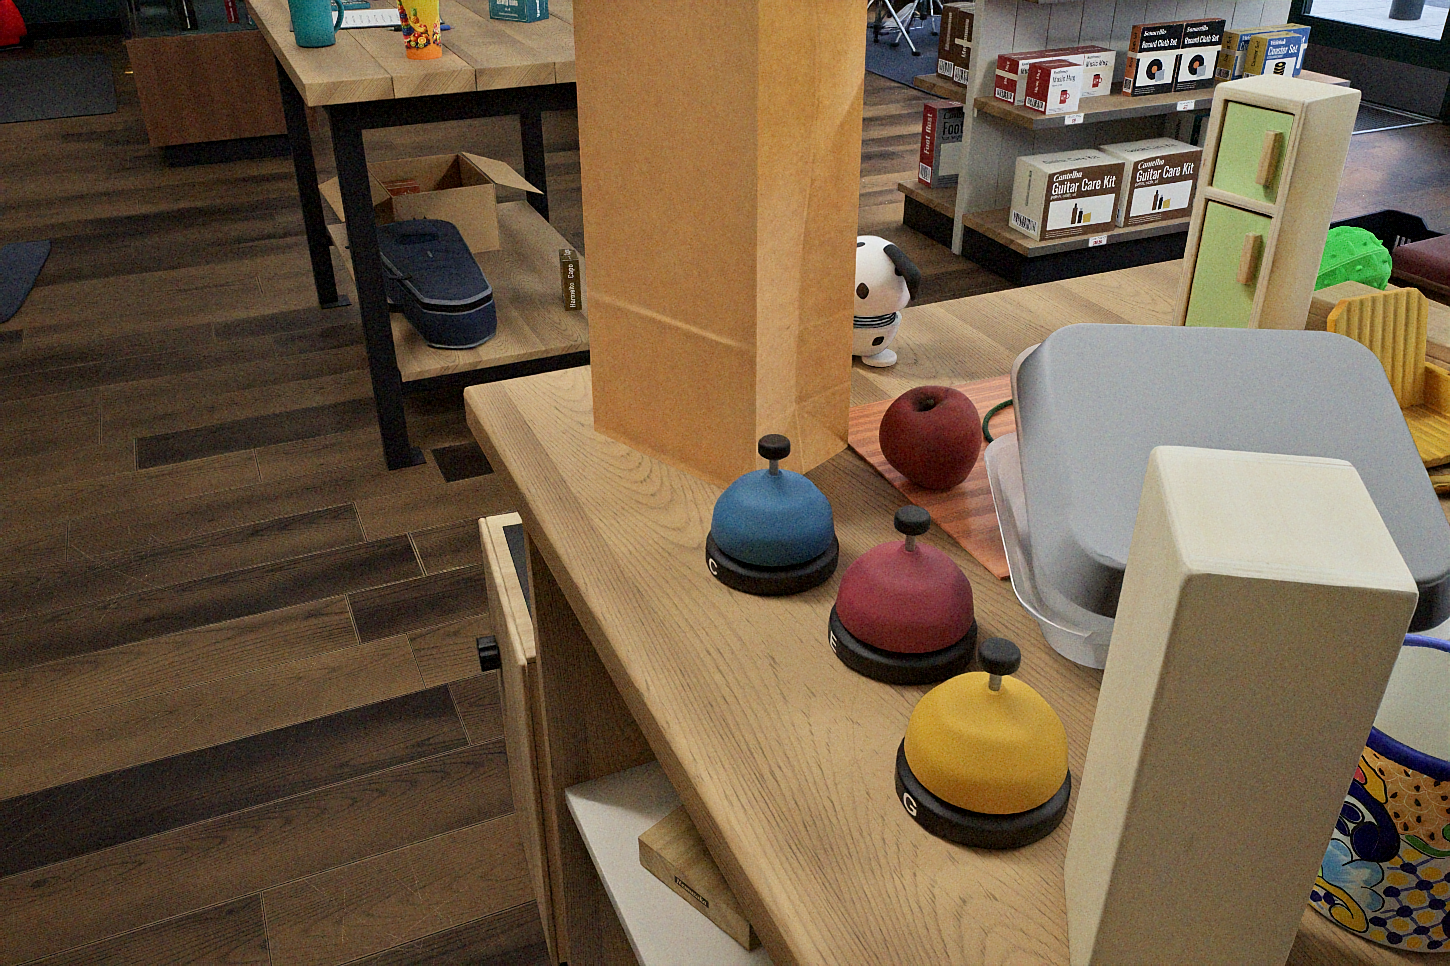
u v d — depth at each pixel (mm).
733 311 734
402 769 1769
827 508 706
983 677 551
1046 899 508
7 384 2910
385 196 2941
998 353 993
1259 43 3486
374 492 2461
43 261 3629
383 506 2413
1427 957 482
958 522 761
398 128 5063
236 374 2956
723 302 737
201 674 1959
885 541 748
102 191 4291
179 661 1988
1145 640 393
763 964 954
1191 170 3504
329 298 3343
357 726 1850
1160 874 410
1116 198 3419
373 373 2425
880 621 618
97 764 1780
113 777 1756
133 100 5528
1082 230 3429
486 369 2531
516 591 1326
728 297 732
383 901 1560
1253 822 392
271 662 1985
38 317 3276
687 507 784
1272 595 348
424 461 2565
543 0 2622
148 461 2577
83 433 2689
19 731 1842
